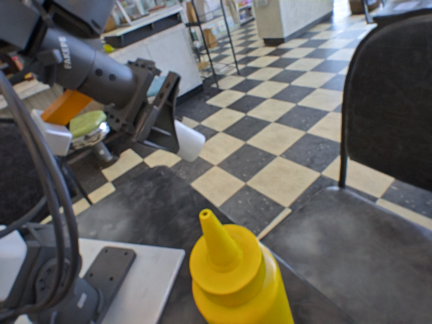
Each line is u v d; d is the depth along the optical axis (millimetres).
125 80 302
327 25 3691
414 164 589
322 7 3802
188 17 2898
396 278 531
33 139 169
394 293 511
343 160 761
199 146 394
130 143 2409
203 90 2975
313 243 641
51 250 271
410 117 562
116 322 330
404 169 612
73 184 977
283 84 2511
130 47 2329
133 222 482
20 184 871
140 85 309
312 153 1590
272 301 152
